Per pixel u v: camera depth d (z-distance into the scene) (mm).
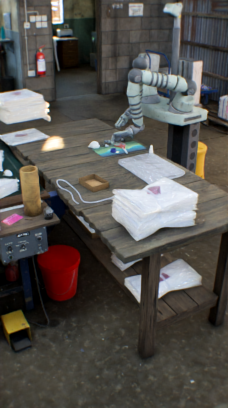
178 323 2519
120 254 1773
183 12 7654
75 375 2165
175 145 3326
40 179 3408
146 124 6154
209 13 7052
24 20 6567
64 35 10502
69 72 9984
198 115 2929
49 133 3207
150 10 7586
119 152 2833
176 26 2821
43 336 2415
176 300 2357
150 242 1851
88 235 2973
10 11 7255
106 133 3207
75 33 10748
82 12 10595
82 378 2148
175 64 2940
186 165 3291
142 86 2833
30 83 7068
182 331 2458
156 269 1998
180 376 2160
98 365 2228
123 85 7980
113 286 2838
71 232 3458
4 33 7523
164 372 2185
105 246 2850
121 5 7262
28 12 6530
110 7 7183
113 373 2180
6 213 2168
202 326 2493
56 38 10053
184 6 7680
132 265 2657
